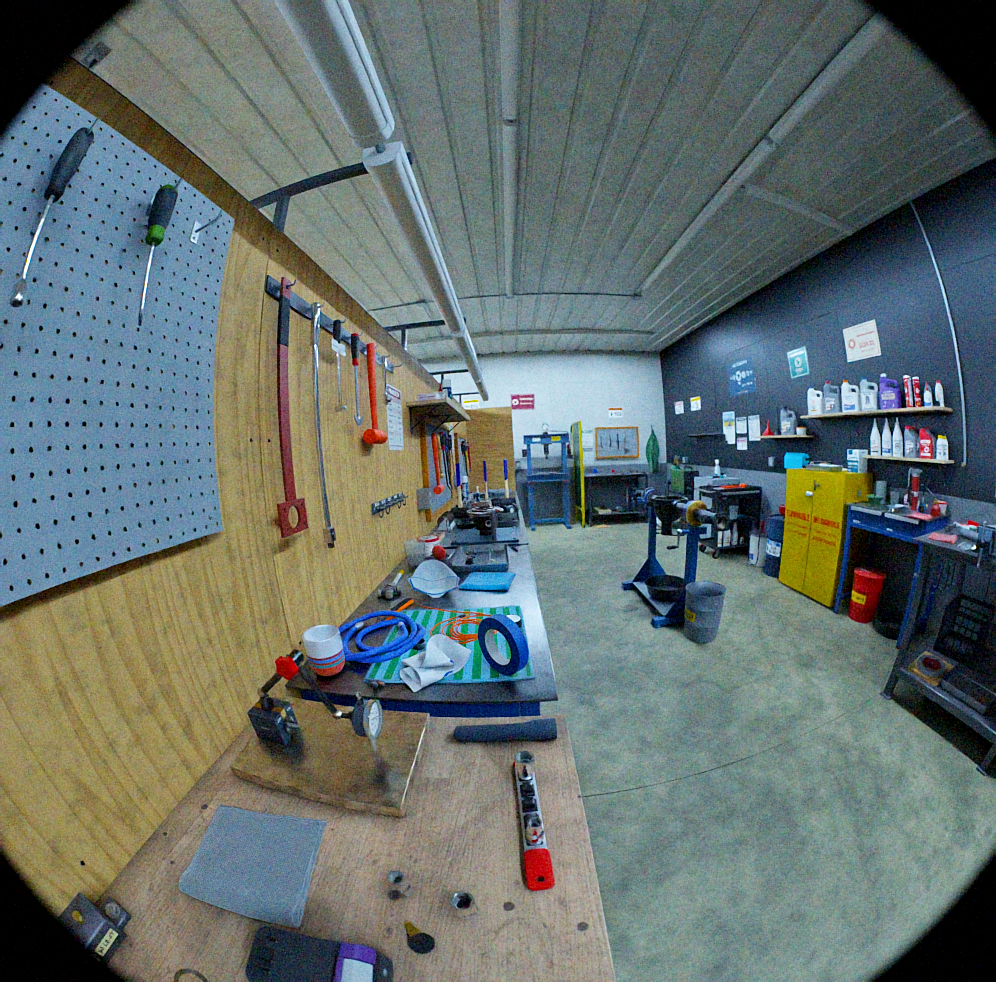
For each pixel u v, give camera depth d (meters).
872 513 1.630
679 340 5.353
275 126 0.984
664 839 0.798
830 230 1.607
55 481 0.177
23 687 0.092
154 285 0.285
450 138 1.401
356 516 1.083
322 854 0.248
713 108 0.935
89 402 0.219
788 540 2.661
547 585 3.518
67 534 0.191
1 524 0.102
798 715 1.183
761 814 0.750
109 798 0.139
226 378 0.500
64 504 0.189
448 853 0.276
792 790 0.789
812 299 2.290
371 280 3.104
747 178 1.379
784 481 3.188
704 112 0.992
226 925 0.102
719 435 4.369
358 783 0.356
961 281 0.642
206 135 0.809
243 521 0.553
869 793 0.550
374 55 0.713
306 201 1.709
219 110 0.694
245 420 0.563
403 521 1.594
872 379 1.801
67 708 0.142
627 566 3.875
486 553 1.568
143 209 0.216
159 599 0.338
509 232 2.407
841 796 0.627
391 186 0.603
